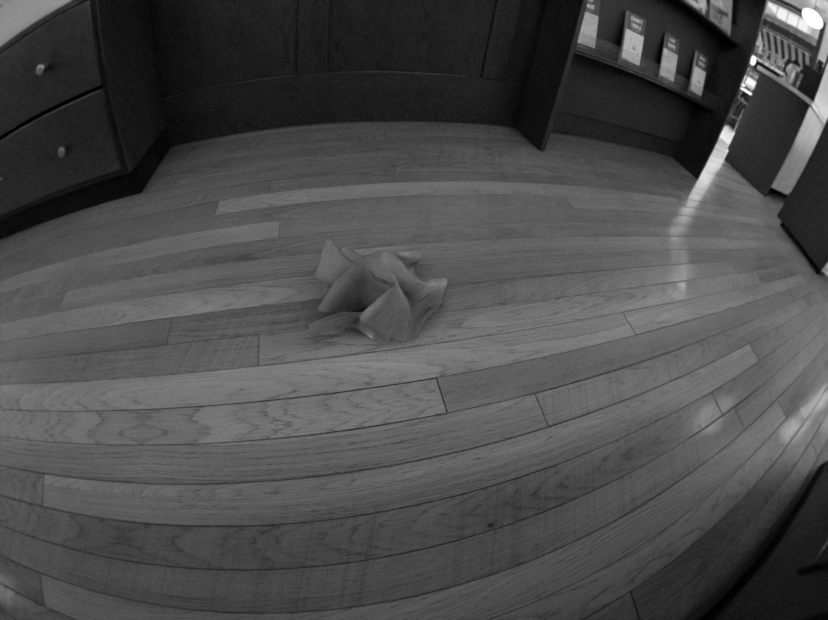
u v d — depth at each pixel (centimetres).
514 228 78.3
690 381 56.1
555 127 125.7
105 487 32.0
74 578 20.9
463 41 94.2
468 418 48.4
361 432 45.4
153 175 81.0
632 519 39.2
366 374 51.1
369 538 36.4
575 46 81.3
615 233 84.3
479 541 37.3
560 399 51.7
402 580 33.4
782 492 38.9
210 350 49.7
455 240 72.7
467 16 87.1
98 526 28.0
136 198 73.4
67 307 49.0
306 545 34.6
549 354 57.0
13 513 21.4
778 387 56.9
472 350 55.9
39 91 36.6
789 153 135.6
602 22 88.7
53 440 32.9
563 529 38.6
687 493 41.3
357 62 93.4
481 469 43.8
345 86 97.9
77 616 16.9
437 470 43.2
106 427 37.7
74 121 48.3
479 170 94.3
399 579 33.4
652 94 115.1
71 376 40.8
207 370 47.5
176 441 39.6
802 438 47.0
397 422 47.1
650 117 124.9
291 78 90.7
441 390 50.8
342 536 36.1
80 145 53.6
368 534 36.7
